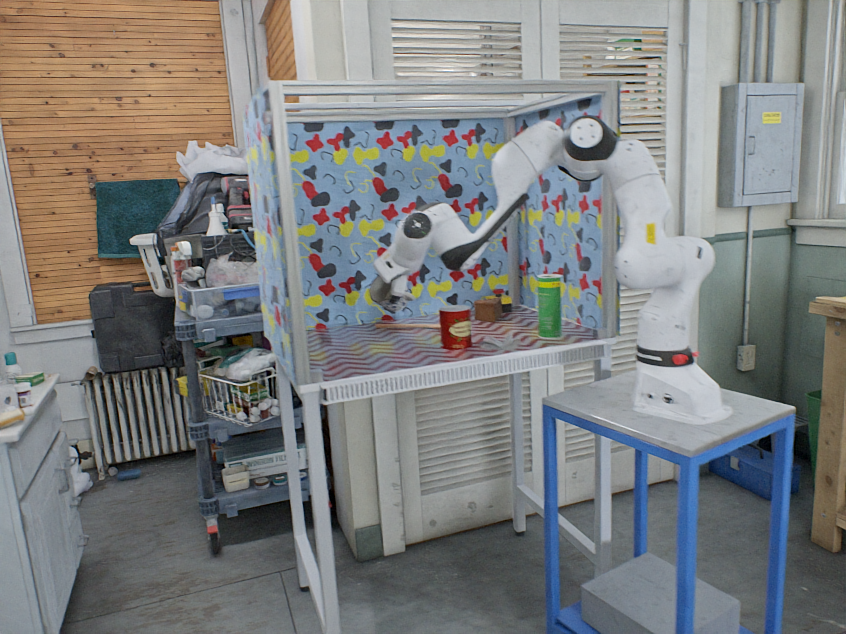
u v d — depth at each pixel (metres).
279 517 2.783
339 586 2.273
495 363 1.680
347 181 2.114
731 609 1.571
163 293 2.996
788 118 2.742
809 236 2.882
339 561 2.427
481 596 2.173
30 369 3.253
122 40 3.148
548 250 2.141
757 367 3.057
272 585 2.302
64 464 2.235
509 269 2.347
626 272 1.402
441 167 2.215
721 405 1.449
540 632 1.985
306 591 2.255
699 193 2.657
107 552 2.582
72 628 2.130
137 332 3.257
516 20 2.282
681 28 2.519
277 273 1.583
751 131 2.686
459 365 1.647
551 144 1.531
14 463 1.752
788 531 2.453
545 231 2.144
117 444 3.269
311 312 2.152
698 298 2.749
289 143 2.034
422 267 2.258
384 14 2.122
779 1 2.708
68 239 3.213
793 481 2.714
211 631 2.077
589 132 1.441
